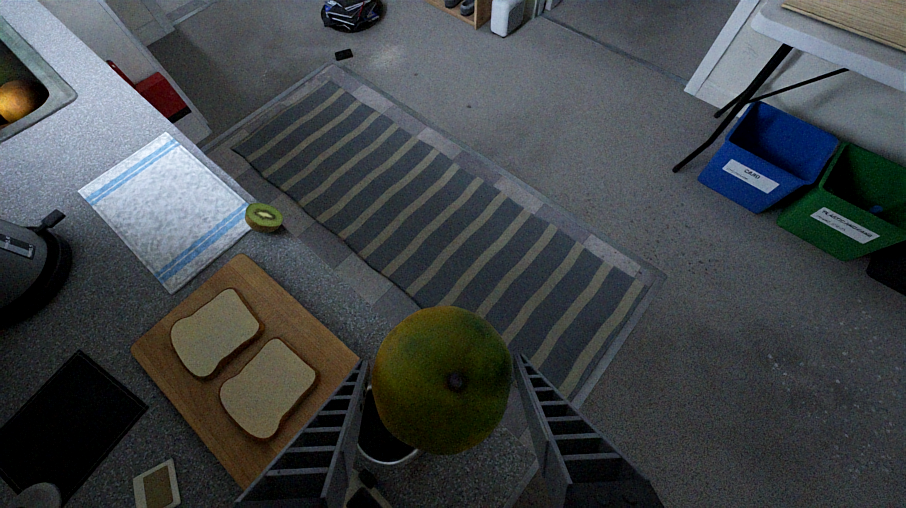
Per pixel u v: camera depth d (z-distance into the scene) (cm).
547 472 15.1
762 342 144.8
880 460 126.7
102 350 58.2
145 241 66.1
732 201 173.0
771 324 147.7
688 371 140.8
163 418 53.6
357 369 19.5
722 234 165.6
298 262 63.9
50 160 75.4
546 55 220.1
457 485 49.1
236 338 54.9
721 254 161.4
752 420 133.0
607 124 195.5
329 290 61.5
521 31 230.3
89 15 139.0
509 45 224.9
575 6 239.8
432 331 19.6
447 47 225.6
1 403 55.1
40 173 74.0
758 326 147.5
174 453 51.6
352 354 54.7
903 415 132.5
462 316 20.8
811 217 153.4
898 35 104.9
